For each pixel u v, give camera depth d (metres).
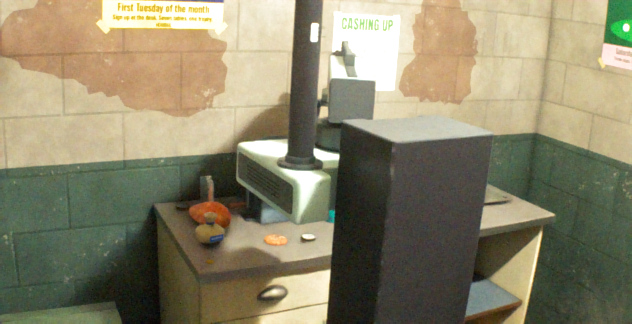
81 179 2.008
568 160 2.757
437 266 1.116
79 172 1.999
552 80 2.811
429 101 2.579
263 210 2.008
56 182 1.971
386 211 1.019
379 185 1.029
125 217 2.115
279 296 1.783
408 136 1.022
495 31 2.646
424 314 1.135
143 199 2.129
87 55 1.909
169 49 2.028
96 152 2.008
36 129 1.895
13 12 1.764
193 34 2.051
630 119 2.417
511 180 2.942
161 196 2.156
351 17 2.304
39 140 1.909
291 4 2.182
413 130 1.070
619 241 2.504
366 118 1.238
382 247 1.037
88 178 2.019
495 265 2.563
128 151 2.059
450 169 1.066
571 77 2.702
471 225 1.135
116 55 1.953
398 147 0.991
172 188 2.167
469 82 2.652
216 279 1.673
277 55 2.212
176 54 2.044
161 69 2.035
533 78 2.830
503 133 2.831
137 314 2.234
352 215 1.110
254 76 2.194
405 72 2.484
